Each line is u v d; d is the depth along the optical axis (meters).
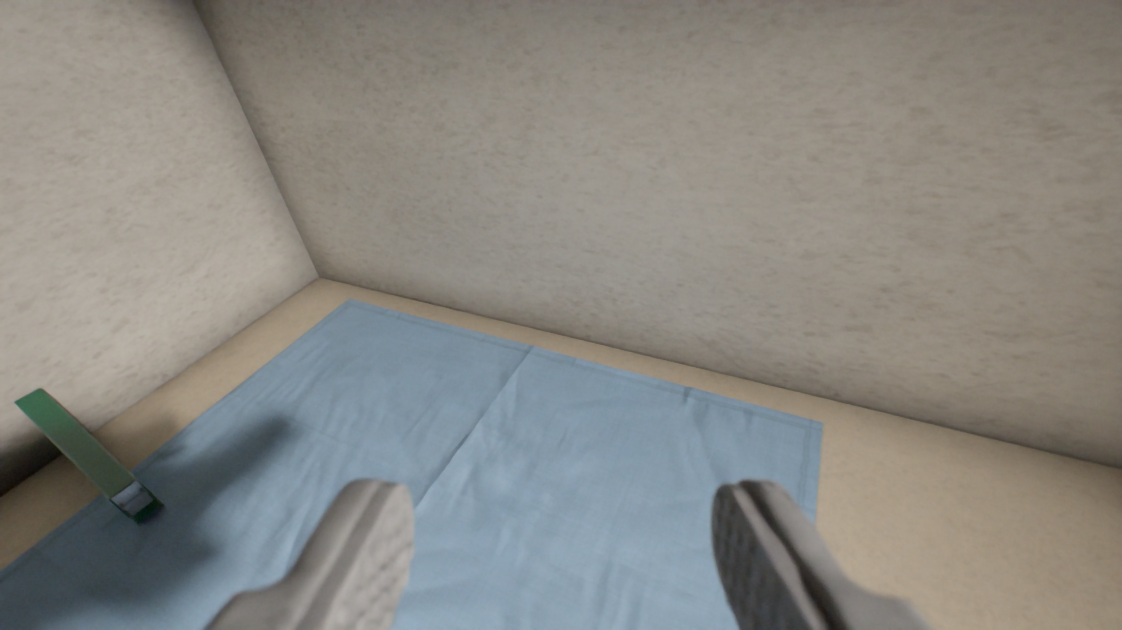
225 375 0.500
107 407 0.465
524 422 0.408
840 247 0.325
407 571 0.086
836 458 0.352
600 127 0.352
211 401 0.471
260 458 0.407
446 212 0.472
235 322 0.560
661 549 0.313
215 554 0.342
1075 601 0.268
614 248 0.408
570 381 0.441
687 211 0.359
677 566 0.303
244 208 0.543
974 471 0.333
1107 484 0.317
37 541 0.367
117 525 0.369
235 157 0.523
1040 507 0.310
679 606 0.285
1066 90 0.235
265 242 0.573
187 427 0.445
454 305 0.552
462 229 0.476
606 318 0.458
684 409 0.402
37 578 0.341
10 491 0.408
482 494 0.358
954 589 0.278
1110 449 0.323
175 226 0.485
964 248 0.293
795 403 0.396
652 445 0.377
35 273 0.400
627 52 0.314
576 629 0.281
